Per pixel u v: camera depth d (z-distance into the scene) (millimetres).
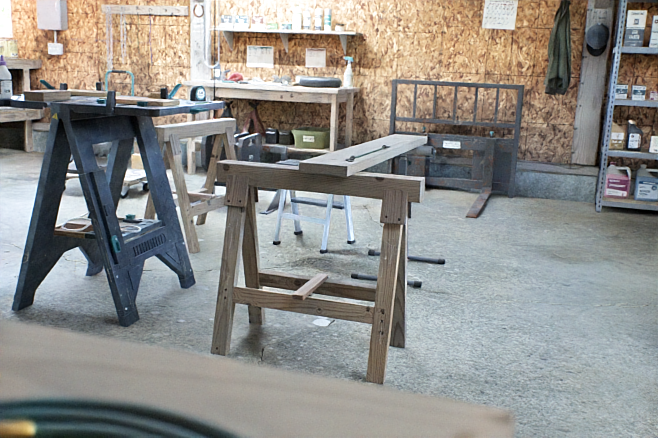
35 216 2989
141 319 3069
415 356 2798
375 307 2562
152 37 7362
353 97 6681
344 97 6548
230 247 2741
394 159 6579
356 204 5723
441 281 3780
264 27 6892
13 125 8019
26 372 497
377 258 4172
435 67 6522
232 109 7234
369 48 6678
